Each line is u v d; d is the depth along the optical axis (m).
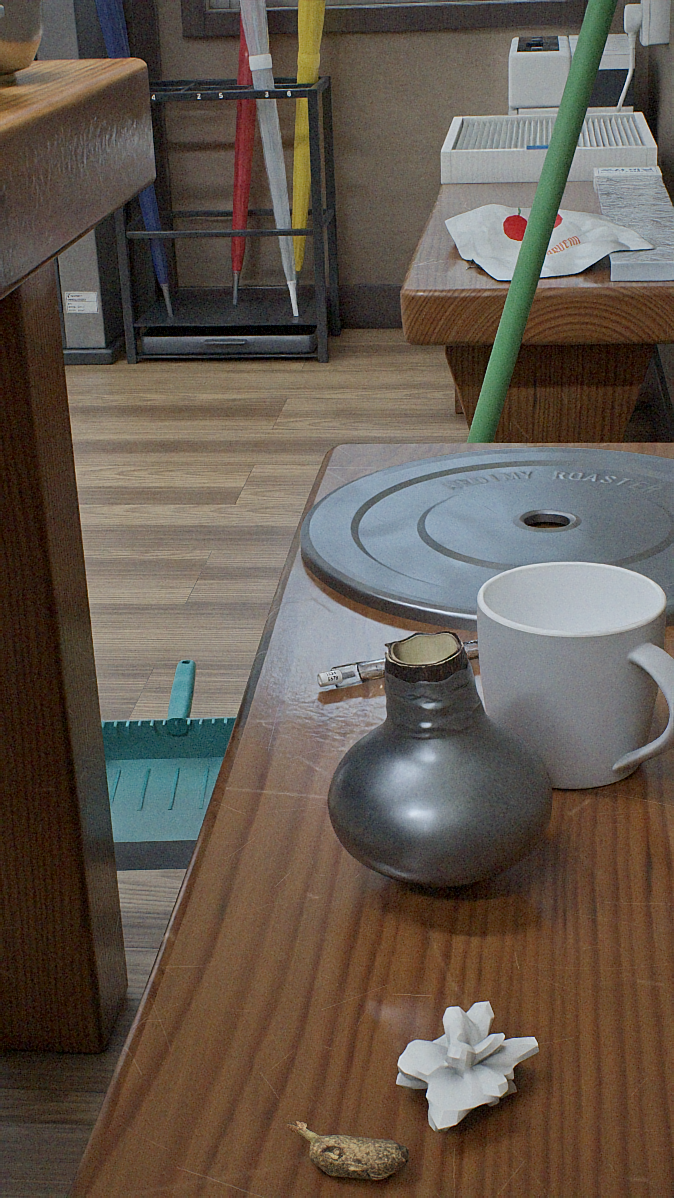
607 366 1.855
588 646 0.724
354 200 3.332
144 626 2.058
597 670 0.729
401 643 0.672
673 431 2.413
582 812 0.744
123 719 1.826
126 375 3.152
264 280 3.415
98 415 2.913
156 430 2.818
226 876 0.706
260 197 3.350
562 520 1.069
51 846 1.223
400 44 3.207
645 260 1.725
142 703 1.861
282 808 0.757
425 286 1.742
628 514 1.065
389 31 3.200
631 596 0.787
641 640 0.733
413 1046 0.565
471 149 2.414
